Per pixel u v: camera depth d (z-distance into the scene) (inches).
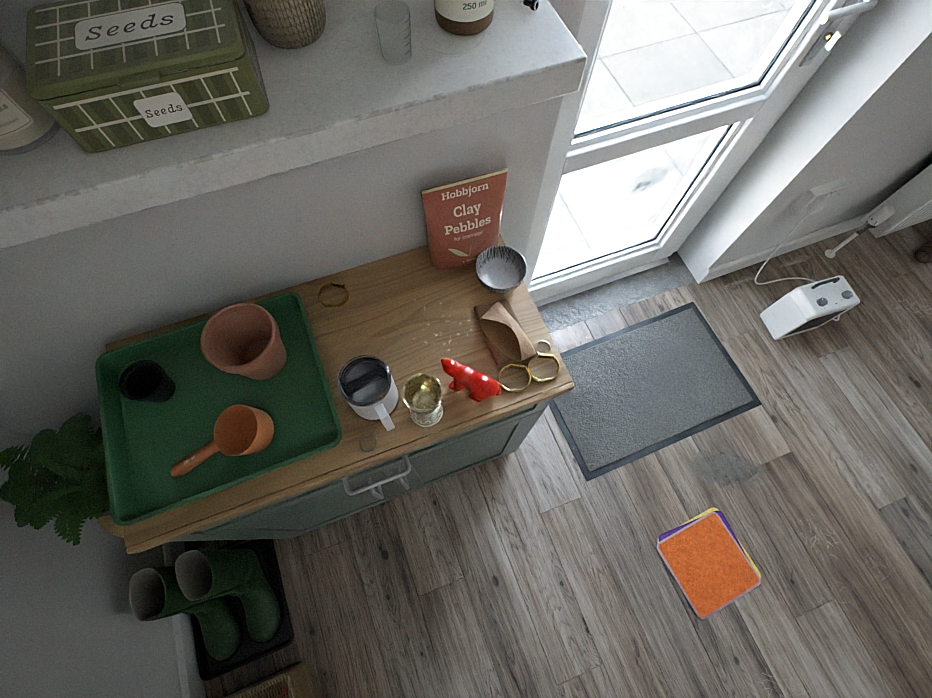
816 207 58.98
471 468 63.85
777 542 60.56
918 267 76.74
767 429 66.23
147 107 15.23
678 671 55.08
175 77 14.70
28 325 30.69
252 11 16.91
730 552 59.79
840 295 64.03
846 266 76.71
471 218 33.17
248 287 35.46
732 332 71.99
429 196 30.75
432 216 32.24
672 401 67.47
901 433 66.16
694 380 68.72
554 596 57.99
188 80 14.90
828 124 48.04
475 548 60.01
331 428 32.80
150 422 32.86
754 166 58.05
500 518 61.42
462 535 60.60
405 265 38.06
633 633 56.53
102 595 44.82
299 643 55.87
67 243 26.18
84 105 14.56
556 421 66.44
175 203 26.41
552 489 62.88
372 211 32.93
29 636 36.37
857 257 77.40
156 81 14.34
